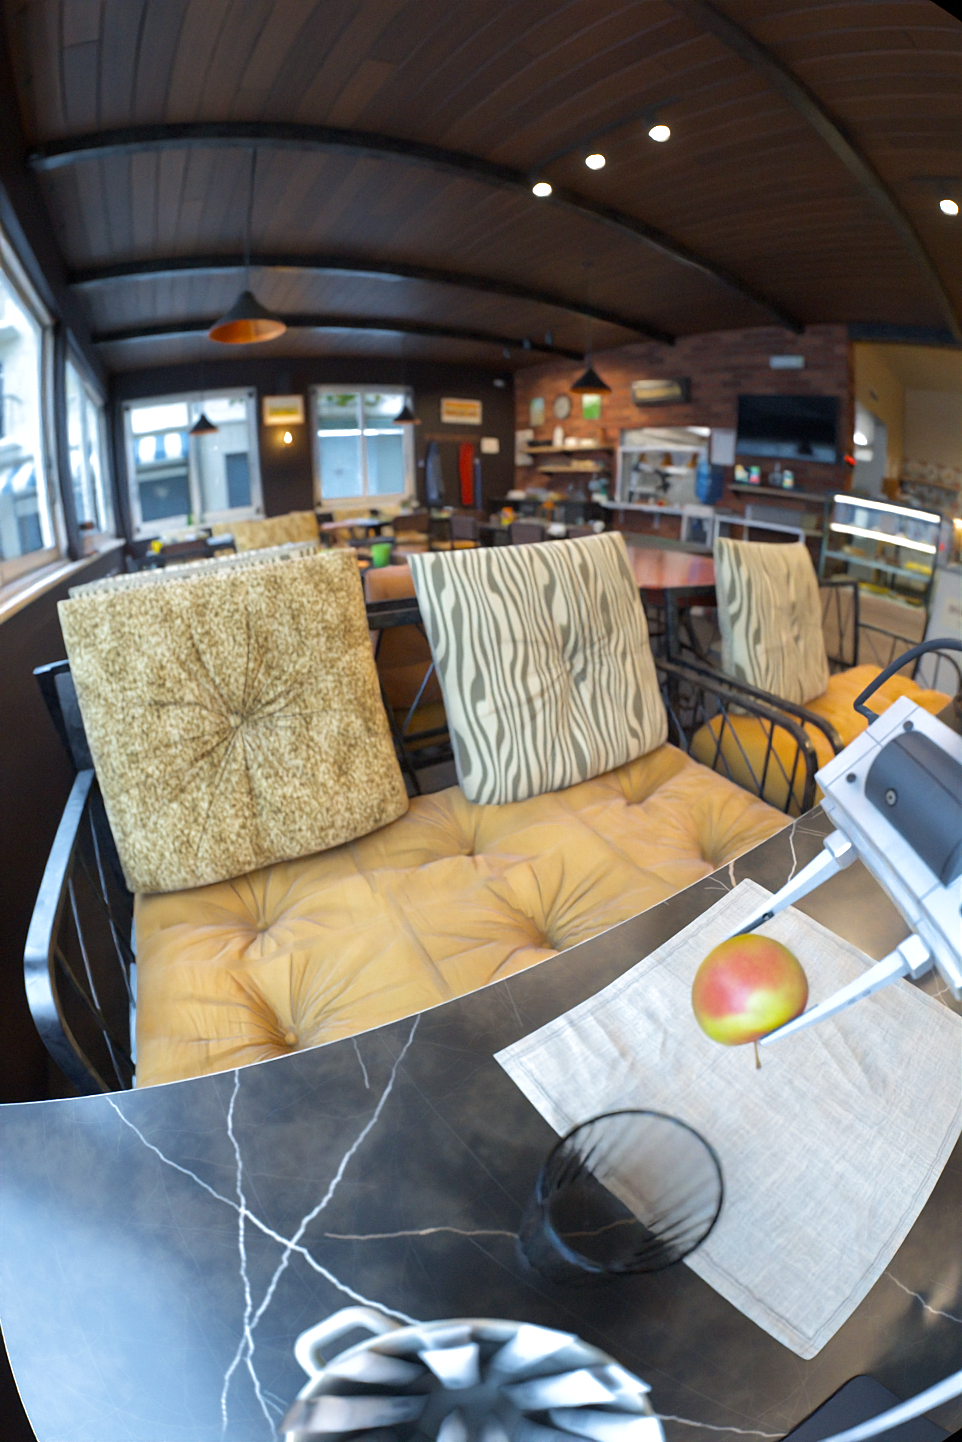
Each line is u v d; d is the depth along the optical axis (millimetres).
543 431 5825
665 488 4507
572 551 973
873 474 3524
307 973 625
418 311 3544
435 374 5452
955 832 133
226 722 725
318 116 967
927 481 3349
